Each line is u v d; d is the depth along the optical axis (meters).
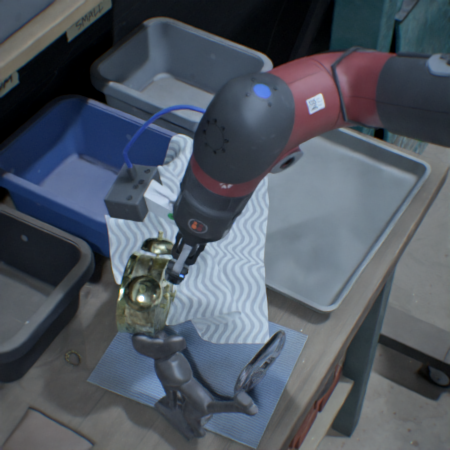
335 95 0.932
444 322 2.275
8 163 1.353
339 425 2.026
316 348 1.229
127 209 1.044
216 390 1.175
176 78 1.639
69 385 1.180
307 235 1.374
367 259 1.305
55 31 1.030
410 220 1.404
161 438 1.128
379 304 1.681
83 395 1.170
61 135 1.449
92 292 1.290
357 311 1.276
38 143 1.402
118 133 1.420
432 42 1.834
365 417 2.077
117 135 1.424
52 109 1.407
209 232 0.971
